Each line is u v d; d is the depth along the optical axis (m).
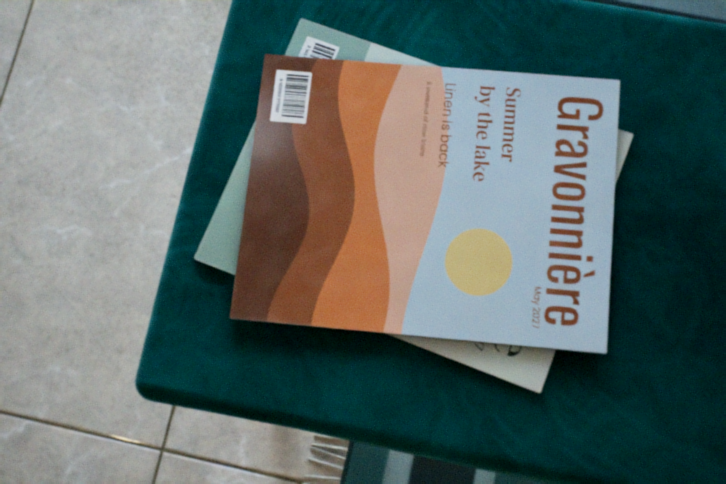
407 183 0.828
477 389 0.797
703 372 0.791
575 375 0.796
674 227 0.818
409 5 0.874
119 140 1.323
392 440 0.793
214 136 0.856
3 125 1.335
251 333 0.817
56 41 1.358
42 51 1.356
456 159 0.830
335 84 0.851
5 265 1.292
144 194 1.305
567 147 0.828
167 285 0.829
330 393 0.803
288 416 0.801
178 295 0.827
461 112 0.839
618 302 0.807
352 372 0.805
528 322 0.797
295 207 0.828
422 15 0.871
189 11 1.359
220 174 0.848
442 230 0.817
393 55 0.859
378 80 0.849
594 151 0.826
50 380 1.256
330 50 0.863
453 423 0.792
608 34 0.859
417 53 0.864
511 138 0.832
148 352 0.818
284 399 0.803
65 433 1.241
